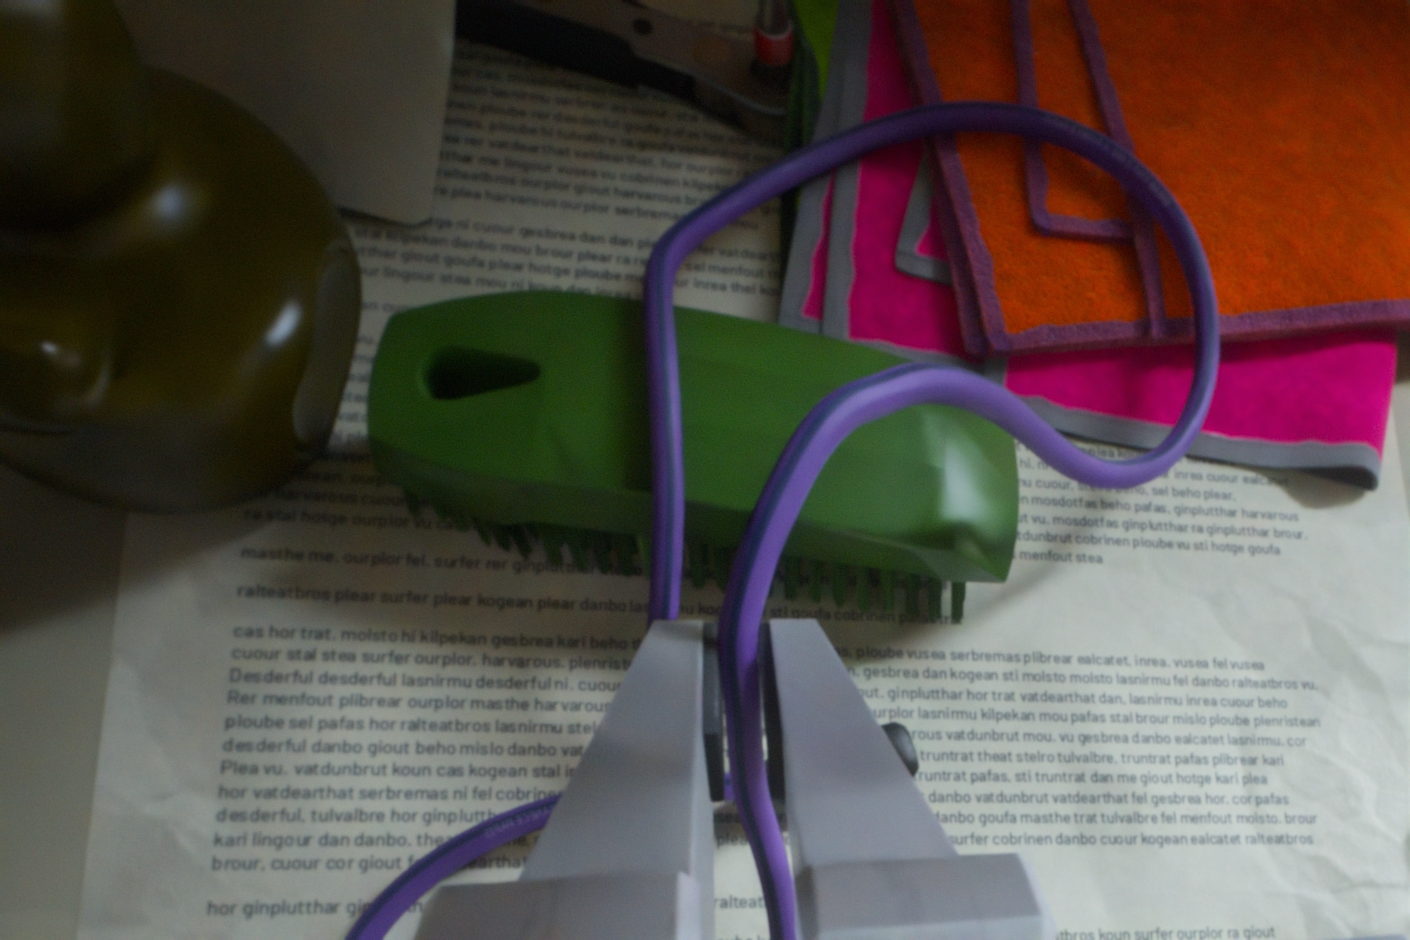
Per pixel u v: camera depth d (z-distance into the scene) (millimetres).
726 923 197
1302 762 227
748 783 148
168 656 188
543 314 179
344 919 184
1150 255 224
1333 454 236
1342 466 236
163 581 191
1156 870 215
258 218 167
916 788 102
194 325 160
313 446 192
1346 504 243
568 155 225
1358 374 238
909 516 187
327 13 202
